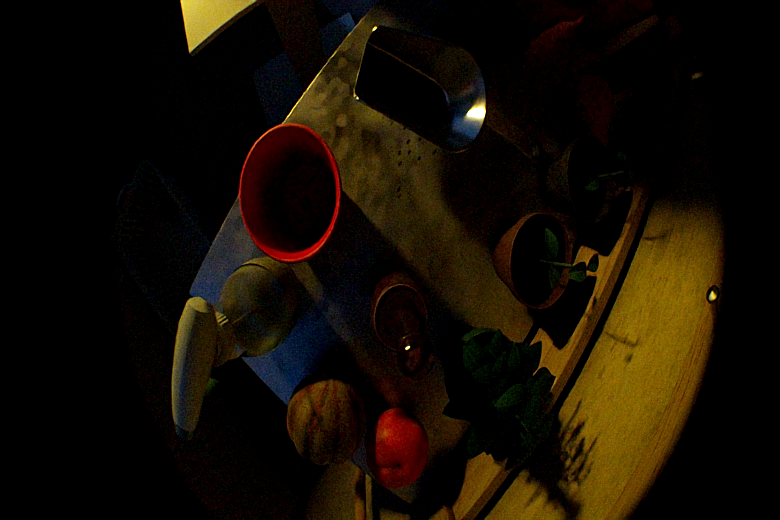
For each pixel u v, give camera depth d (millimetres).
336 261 373
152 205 1027
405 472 312
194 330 152
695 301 229
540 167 420
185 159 1090
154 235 1054
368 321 379
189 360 149
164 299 952
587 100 379
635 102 478
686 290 247
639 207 357
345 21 1200
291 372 362
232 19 339
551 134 424
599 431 265
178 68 1073
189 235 1091
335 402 302
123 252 860
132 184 849
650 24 479
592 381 316
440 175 395
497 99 410
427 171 393
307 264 367
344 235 375
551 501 260
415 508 445
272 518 717
